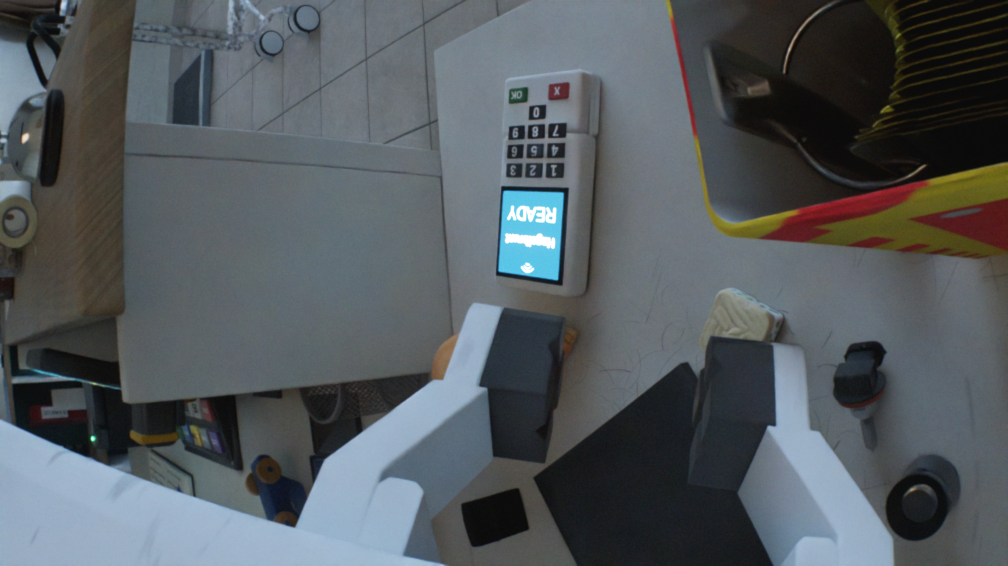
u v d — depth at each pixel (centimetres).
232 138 50.7
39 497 7.2
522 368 9.8
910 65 8.2
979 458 30.5
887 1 8.7
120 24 42.8
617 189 49.7
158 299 45.7
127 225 44.5
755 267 41.8
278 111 260.2
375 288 58.4
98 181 41.4
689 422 44.2
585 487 50.7
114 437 139.7
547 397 9.6
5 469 7.4
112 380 87.1
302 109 245.1
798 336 39.6
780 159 12.2
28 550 6.6
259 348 50.7
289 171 53.9
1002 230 14.3
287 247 53.2
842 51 15.9
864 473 36.0
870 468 35.7
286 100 255.2
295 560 6.8
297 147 54.6
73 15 308.0
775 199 11.8
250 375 50.0
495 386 9.6
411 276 61.0
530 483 56.4
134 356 44.0
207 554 6.8
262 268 51.6
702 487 43.3
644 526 46.7
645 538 46.6
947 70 7.9
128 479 7.6
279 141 53.5
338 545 7.1
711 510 42.7
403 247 60.7
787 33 14.0
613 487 48.8
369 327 57.6
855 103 17.0
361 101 215.2
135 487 7.5
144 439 76.9
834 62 16.1
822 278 38.4
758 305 39.9
